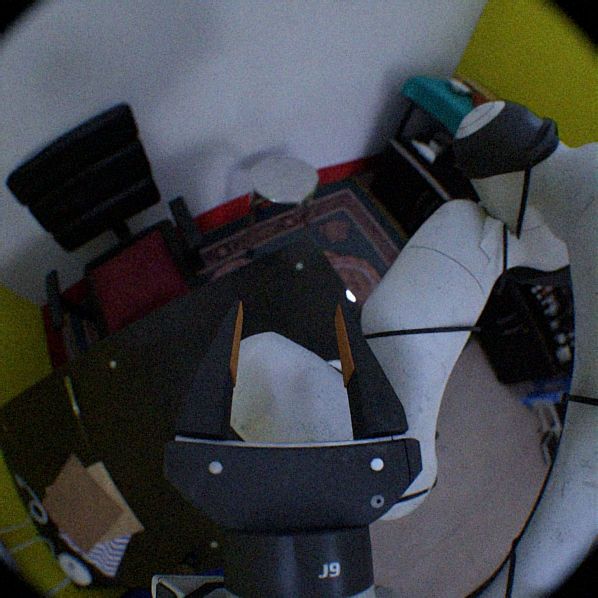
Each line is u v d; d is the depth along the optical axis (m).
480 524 1.019
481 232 0.216
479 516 1.044
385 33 0.777
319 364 0.233
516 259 0.213
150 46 0.488
